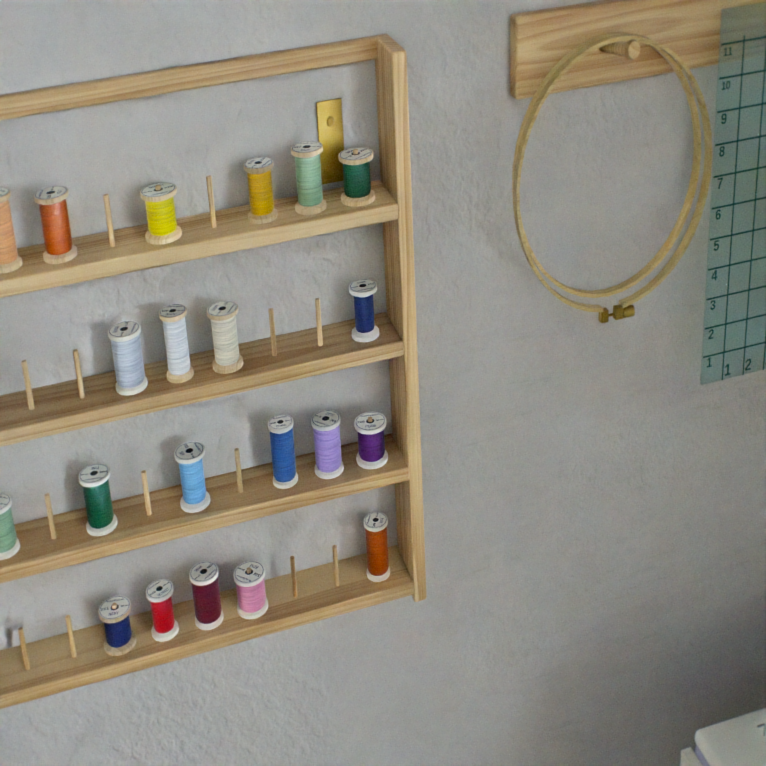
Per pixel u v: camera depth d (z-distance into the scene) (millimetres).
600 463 1221
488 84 1041
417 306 1096
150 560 1104
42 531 1036
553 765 1350
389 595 1123
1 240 916
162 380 1005
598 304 1154
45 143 946
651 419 1222
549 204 1100
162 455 1071
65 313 999
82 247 956
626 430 1217
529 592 1252
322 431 1058
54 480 1048
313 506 1136
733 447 1267
